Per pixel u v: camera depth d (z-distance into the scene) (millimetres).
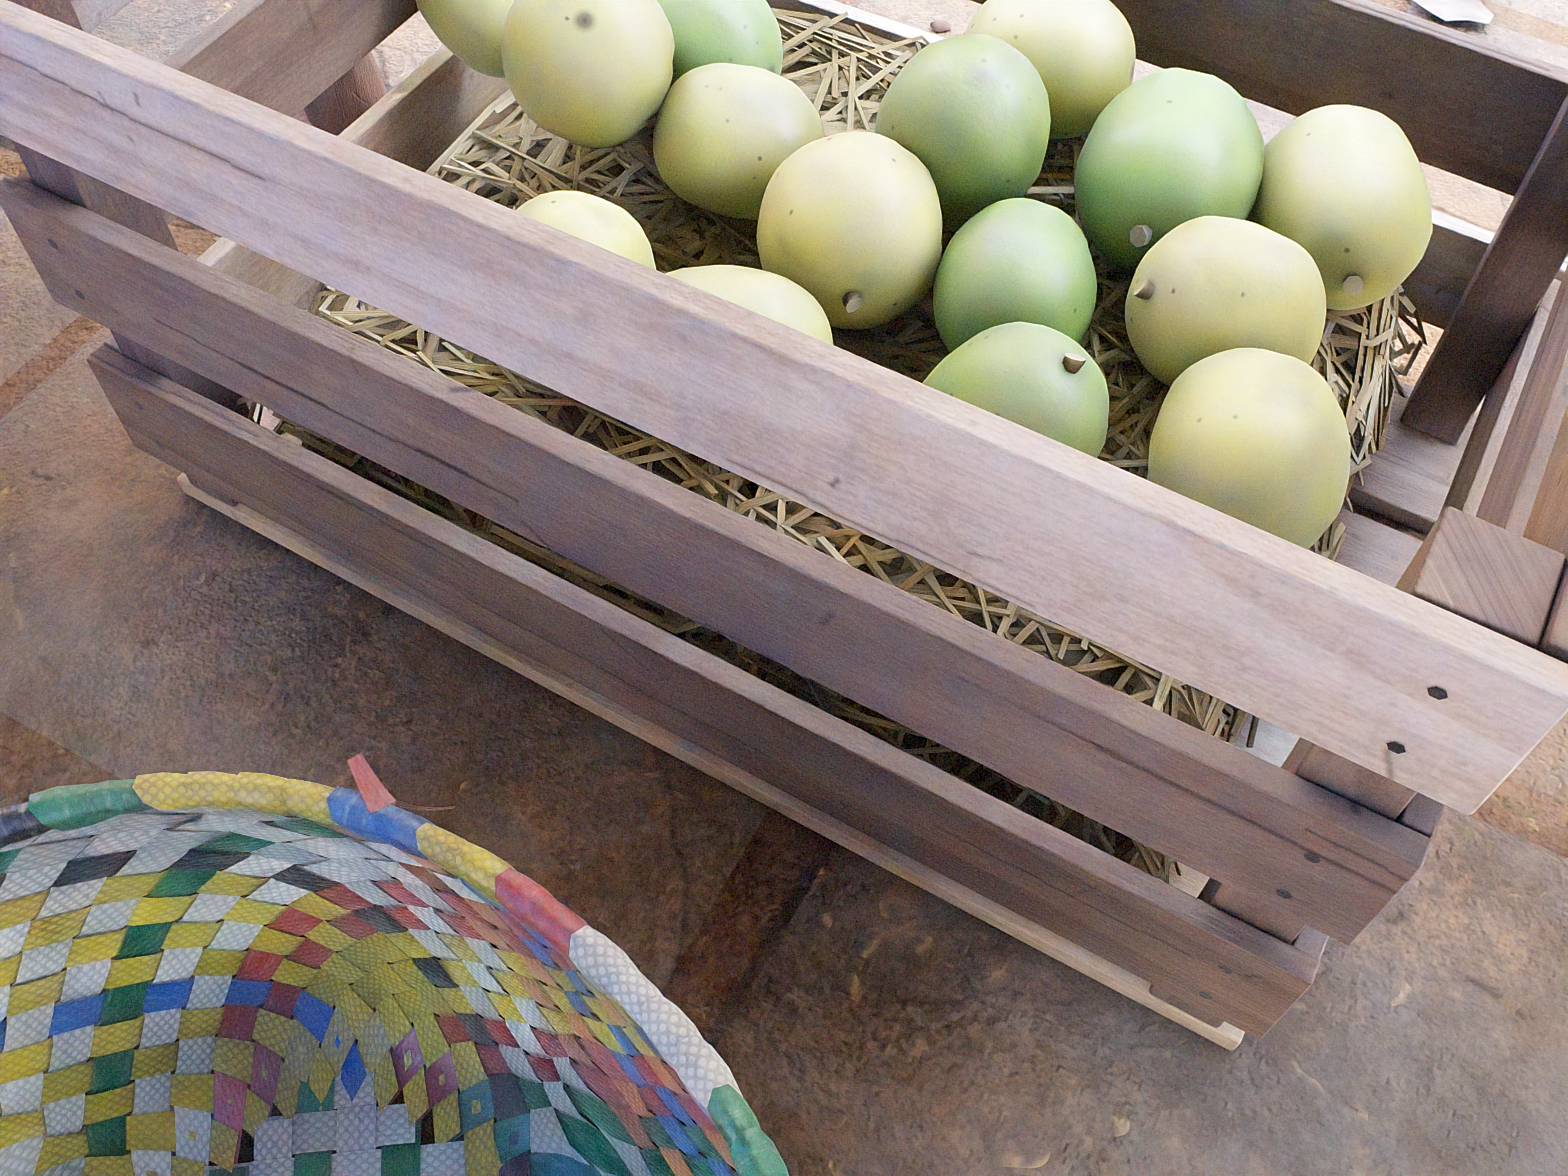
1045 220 471
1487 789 304
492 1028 455
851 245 469
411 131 641
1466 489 519
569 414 506
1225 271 450
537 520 442
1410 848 340
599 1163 455
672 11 533
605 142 517
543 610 490
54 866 371
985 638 373
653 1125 416
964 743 407
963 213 513
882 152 475
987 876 464
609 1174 454
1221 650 316
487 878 338
